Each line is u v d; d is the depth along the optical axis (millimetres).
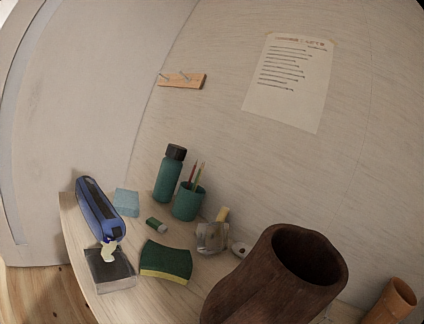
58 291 388
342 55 247
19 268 278
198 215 477
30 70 234
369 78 209
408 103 137
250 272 115
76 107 464
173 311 160
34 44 192
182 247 314
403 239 134
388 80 170
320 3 243
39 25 157
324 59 280
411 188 141
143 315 136
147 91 683
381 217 194
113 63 498
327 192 287
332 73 274
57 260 532
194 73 522
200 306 184
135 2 391
